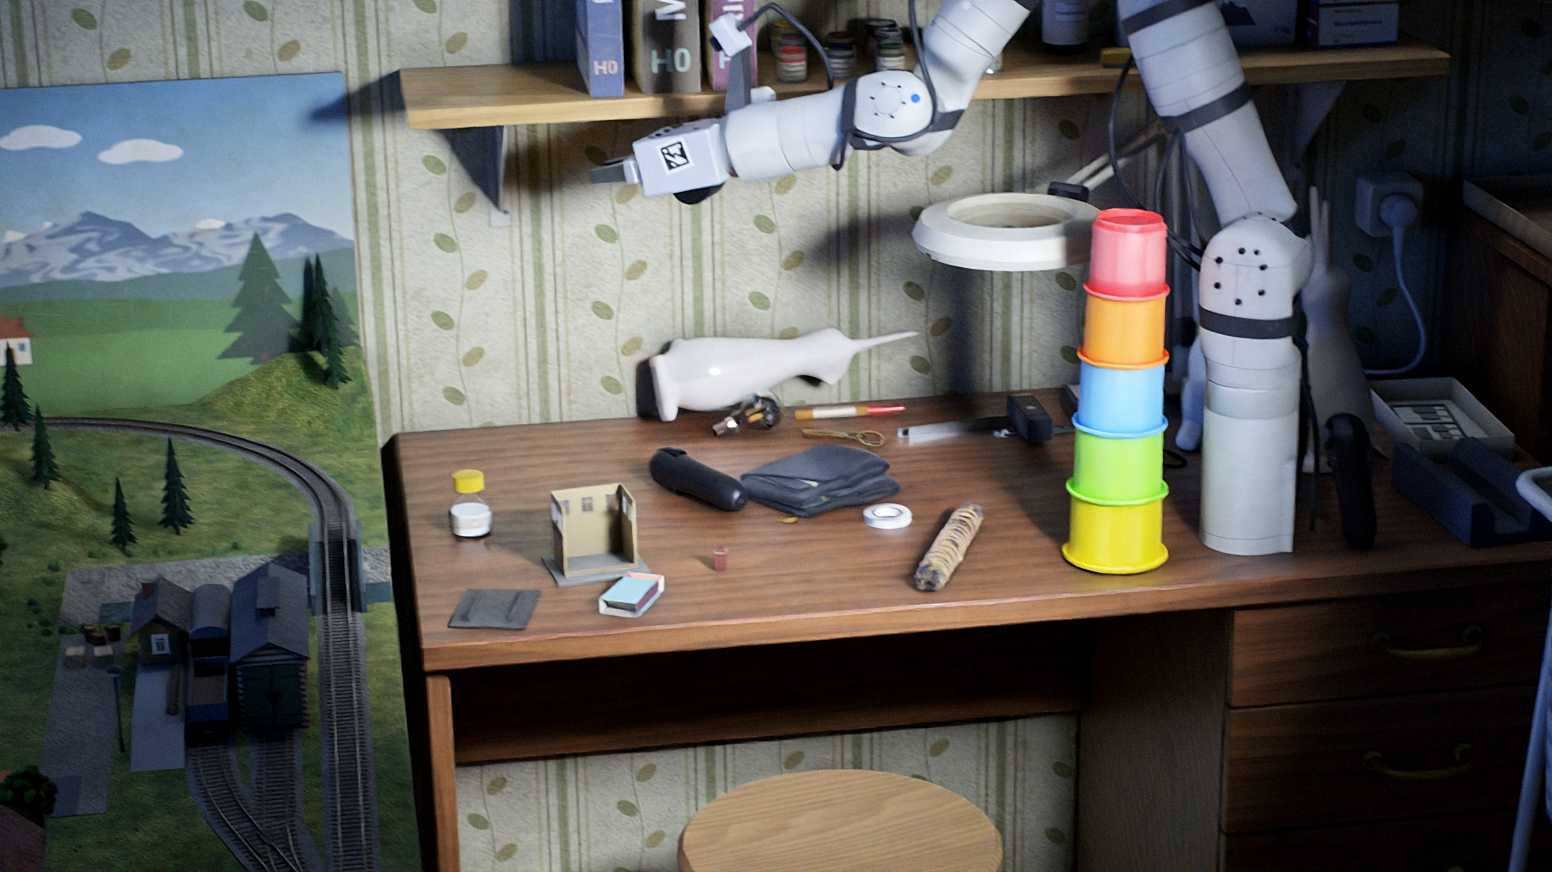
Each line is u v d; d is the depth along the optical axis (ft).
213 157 10.120
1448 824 9.673
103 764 7.647
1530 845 9.754
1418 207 10.701
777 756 11.280
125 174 10.090
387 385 10.519
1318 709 9.445
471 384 10.569
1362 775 9.556
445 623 8.911
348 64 10.105
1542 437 10.297
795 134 9.098
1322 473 10.022
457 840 9.103
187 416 10.275
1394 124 10.811
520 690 10.830
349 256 10.317
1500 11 10.728
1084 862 11.452
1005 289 10.781
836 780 9.989
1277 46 10.251
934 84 9.129
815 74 9.944
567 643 8.833
